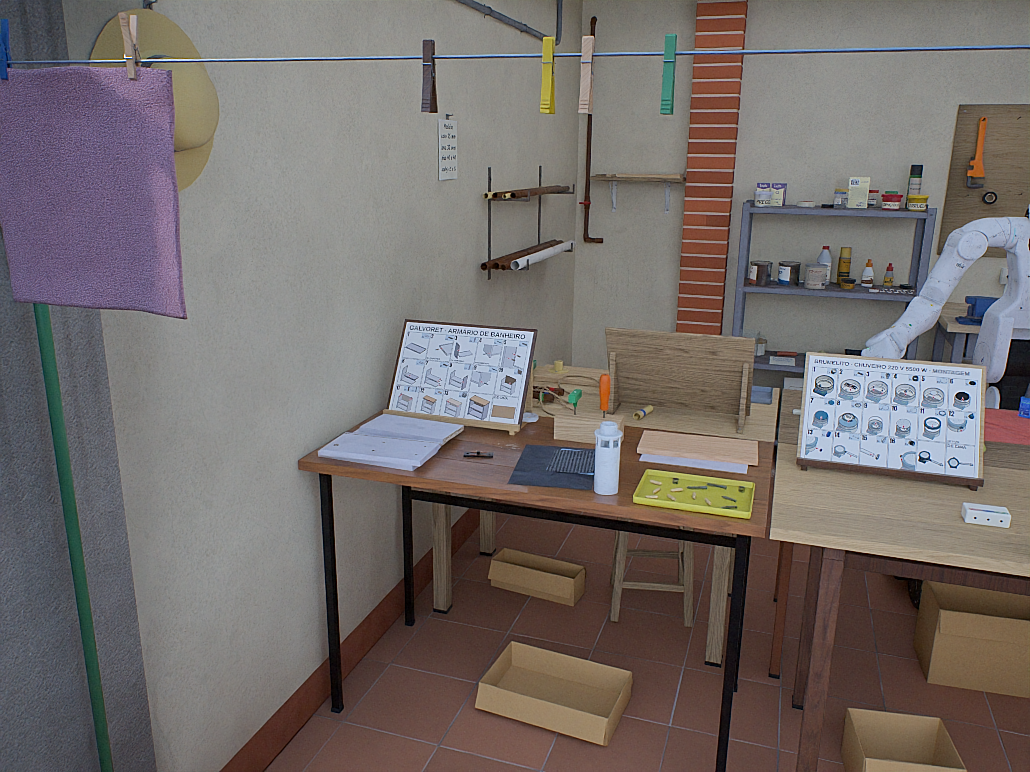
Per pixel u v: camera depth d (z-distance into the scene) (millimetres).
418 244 2819
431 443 2261
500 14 3277
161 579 1767
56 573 1502
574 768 2233
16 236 1102
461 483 2068
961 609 2743
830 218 4369
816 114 4268
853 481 2108
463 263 3222
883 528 1843
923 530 1835
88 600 1501
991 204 4104
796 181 4377
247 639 2088
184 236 1734
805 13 4170
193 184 1744
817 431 2204
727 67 4236
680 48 4396
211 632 1947
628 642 2813
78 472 1527
